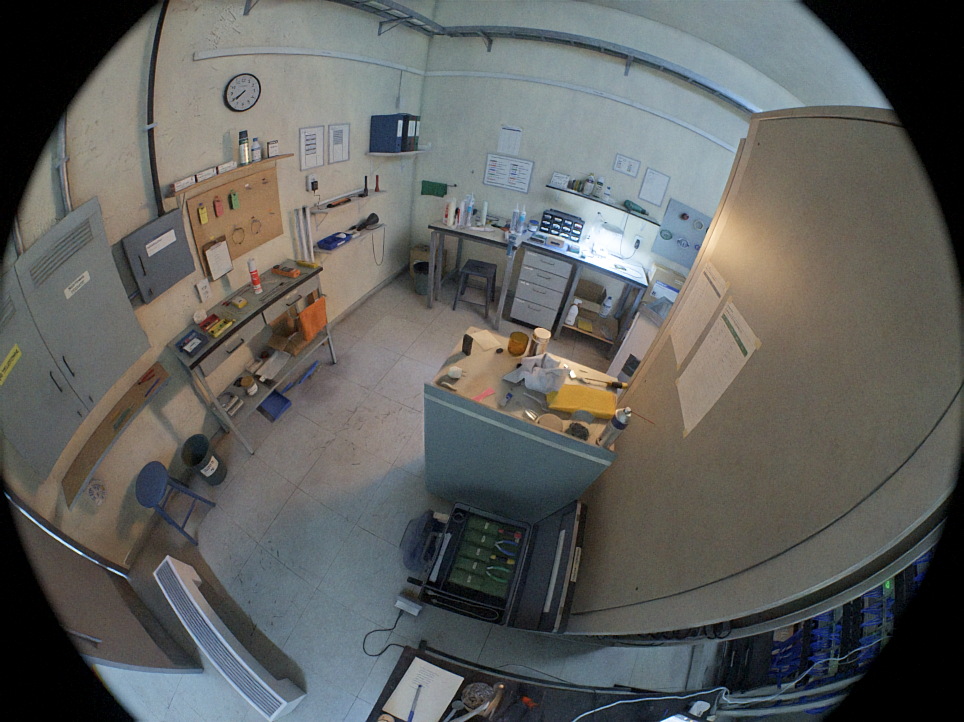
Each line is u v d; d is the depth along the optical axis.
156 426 1.061
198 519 1.185
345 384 2.182
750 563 0.256
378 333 2.649
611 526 0.824
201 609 0.694
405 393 2.211
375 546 1.411
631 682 0.902
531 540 1.074
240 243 1.325
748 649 0.653
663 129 1.712
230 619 0.853
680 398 0.714
